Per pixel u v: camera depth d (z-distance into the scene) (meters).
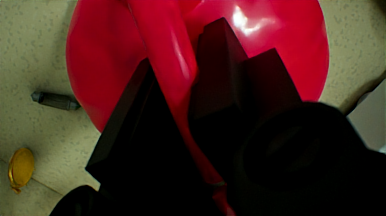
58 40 0.131
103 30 0.072
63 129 0.169
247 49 0.070
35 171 0.195
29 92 0.151
